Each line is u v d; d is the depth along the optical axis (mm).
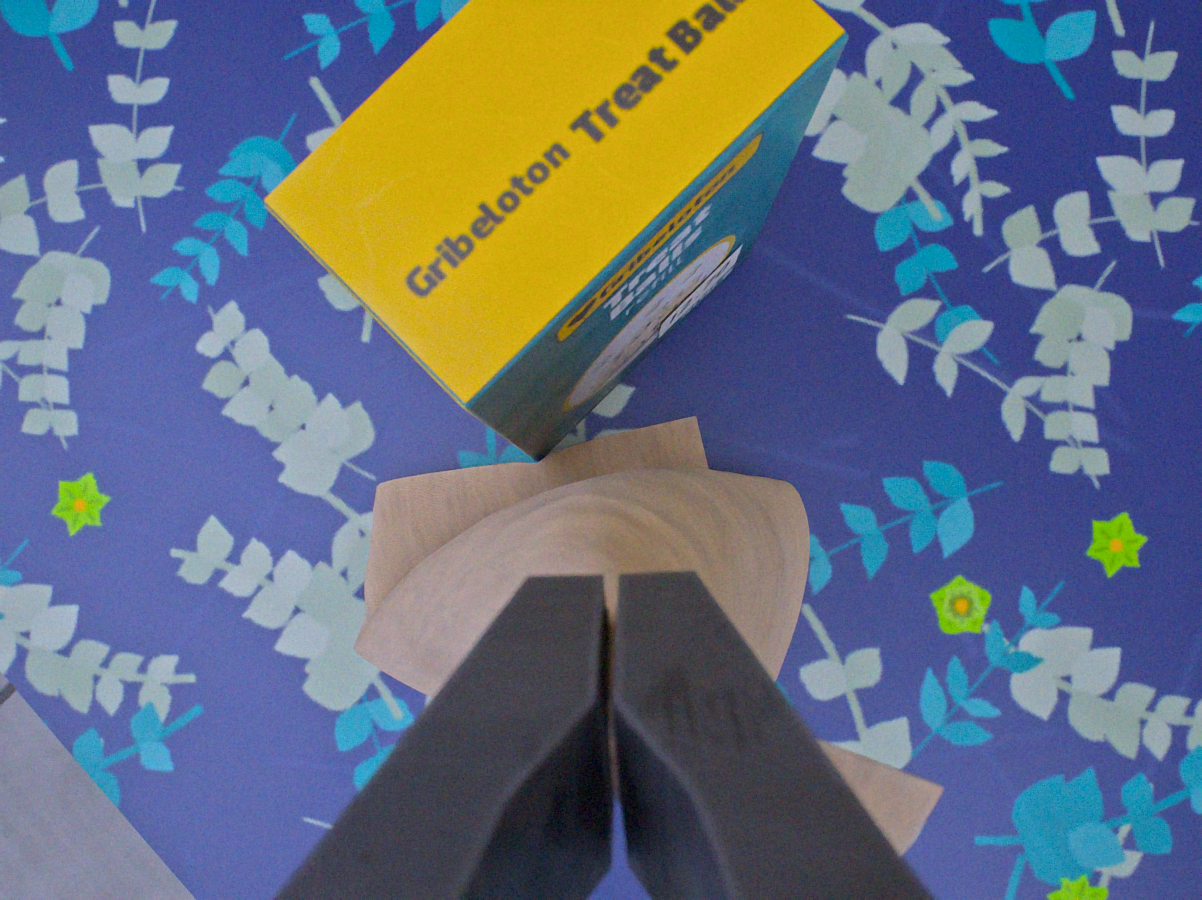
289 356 329
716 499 218
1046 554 321
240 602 324
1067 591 320
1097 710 318
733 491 245
